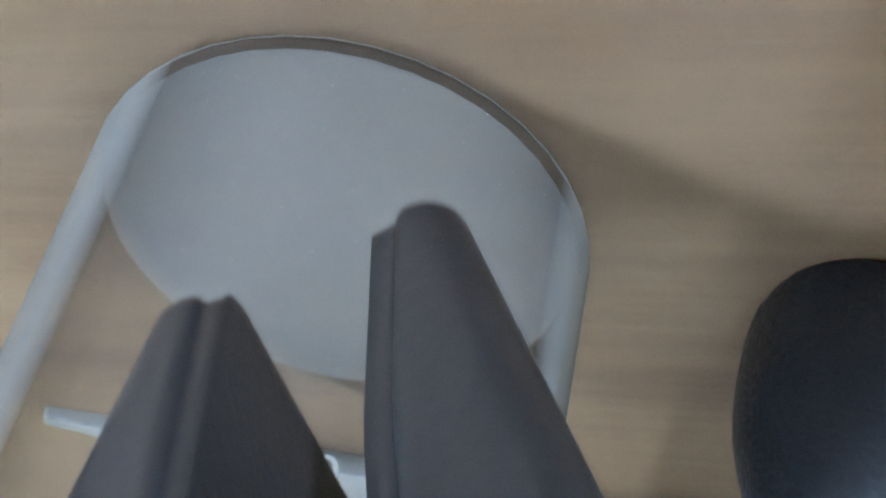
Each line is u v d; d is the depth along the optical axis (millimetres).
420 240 65
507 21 228
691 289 251
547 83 233
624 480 281
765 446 227
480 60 233
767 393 230
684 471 277
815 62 221
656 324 257
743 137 231
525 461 50
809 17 217
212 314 69
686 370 262
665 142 235
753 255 244
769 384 231
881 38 216
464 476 51
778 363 231
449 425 54
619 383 267
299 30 236
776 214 238
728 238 243
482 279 62
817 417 223
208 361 65
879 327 229
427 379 57
